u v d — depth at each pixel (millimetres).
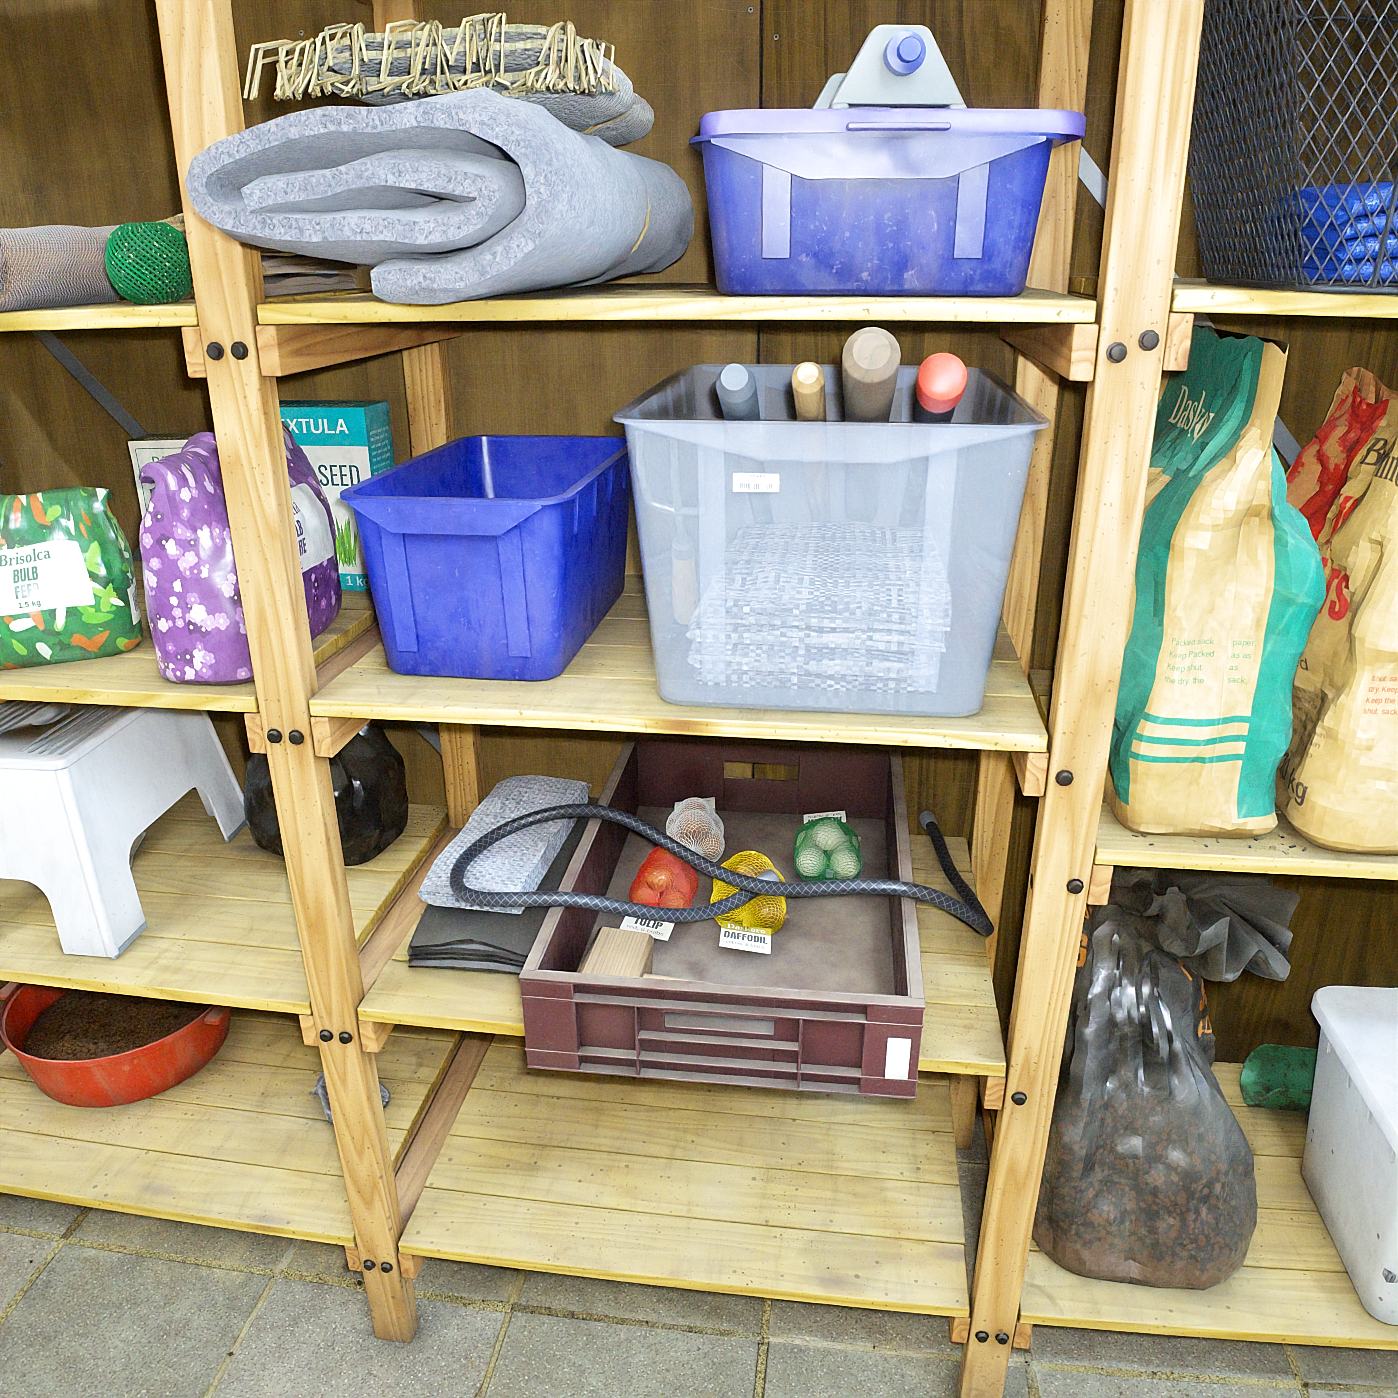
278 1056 1722
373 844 1560
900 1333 1469
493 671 1142
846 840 1494
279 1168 1508
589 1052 1125
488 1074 1686
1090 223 1346
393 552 1097
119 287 1008
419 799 1799
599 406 1519
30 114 1472
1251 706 1004
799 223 898
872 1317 1494
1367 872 1014
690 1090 1651
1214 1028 1751
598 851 1386
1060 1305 1293
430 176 779
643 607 1380
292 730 1114
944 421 931
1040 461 1362
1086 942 1389
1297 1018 1724
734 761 1623
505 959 1290
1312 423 1394
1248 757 1019
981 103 1313
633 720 1062
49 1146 1534
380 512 1071
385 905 1466
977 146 845
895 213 885
